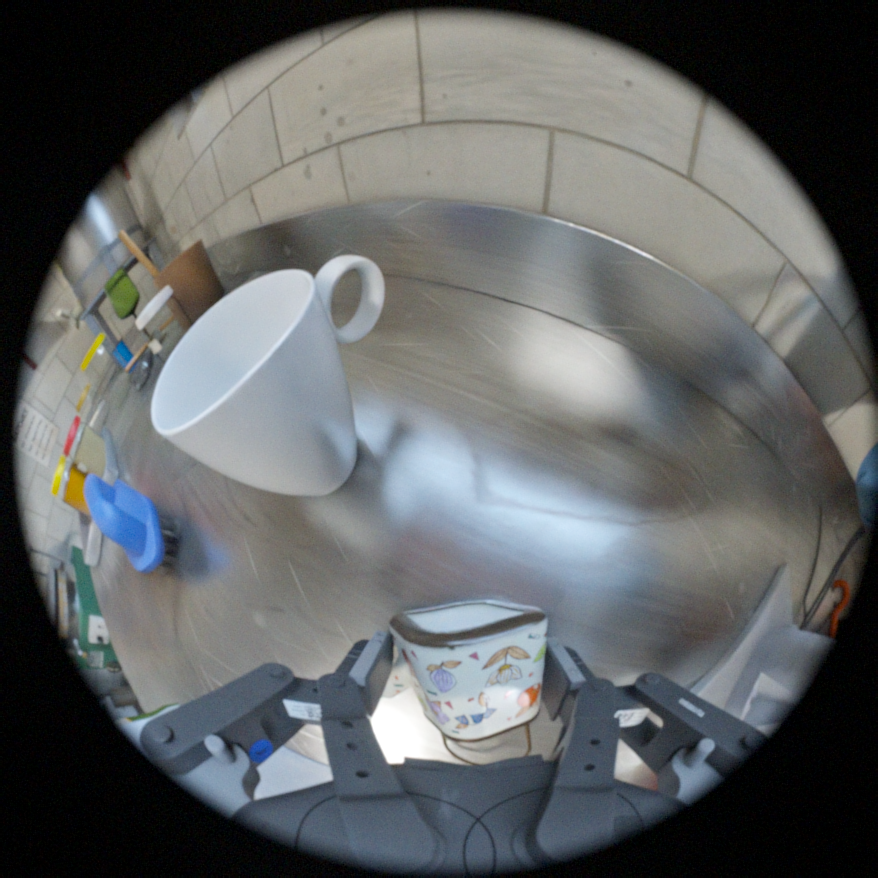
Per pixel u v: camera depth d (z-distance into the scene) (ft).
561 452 0.511
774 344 0.290
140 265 1.112
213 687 0.247
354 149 0.439
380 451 0.527
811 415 0.229
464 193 0.526
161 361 0.833
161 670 0.201
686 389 0.582
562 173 0.366
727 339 0.403
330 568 0.424
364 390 0.600
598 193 0.368
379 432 0.547
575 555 0.419
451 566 0.425
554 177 0.386
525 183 0.436
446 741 0.244
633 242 0.428
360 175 0.538
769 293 0.214
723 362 0.459
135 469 0.529
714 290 0.364
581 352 0.638
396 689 0.286
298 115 0.258
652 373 0.607
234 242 0.908
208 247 1.020
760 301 0.257
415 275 0.808
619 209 0.375
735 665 0.168
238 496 0.488
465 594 0.402
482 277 0.713
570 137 0.259
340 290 0.829
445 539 0.446
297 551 0.437
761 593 0.265
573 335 0.669
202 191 0.545
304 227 0.746
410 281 0.819
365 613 0.388
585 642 0.342
